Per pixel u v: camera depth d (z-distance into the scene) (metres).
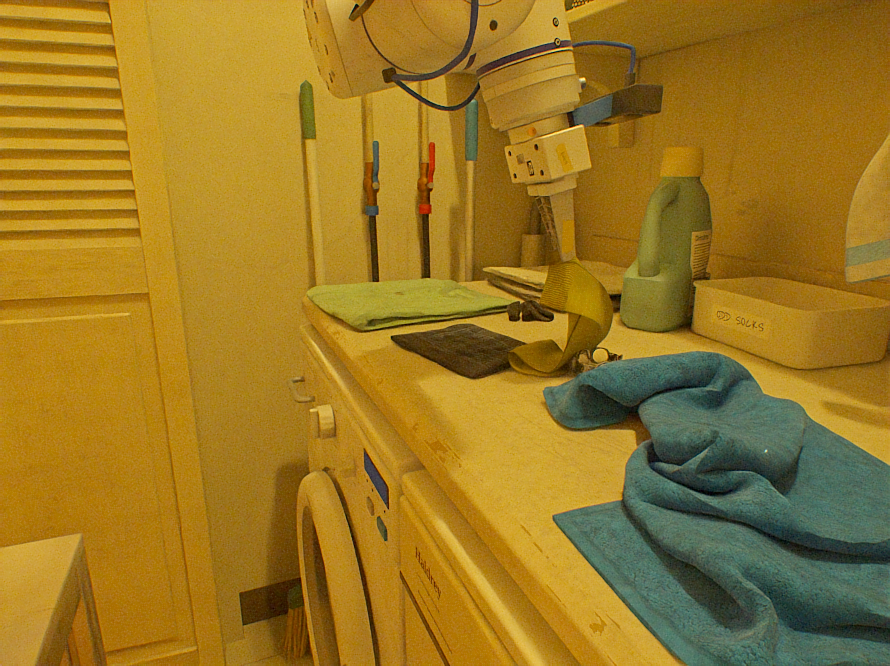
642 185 1.212
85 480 1.092
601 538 0.373
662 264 0.876
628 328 0.892
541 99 0.568
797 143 0.894
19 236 0.970
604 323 0.661
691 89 1.070
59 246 0.982
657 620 0.306
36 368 1.019
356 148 1.316
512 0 0.388
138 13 0.929
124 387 1.071
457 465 0.485
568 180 0.608
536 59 0.556
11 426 1.030
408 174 1.377
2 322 0.986
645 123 1.186
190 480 1.149
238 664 1.384
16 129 0.935
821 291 0.819
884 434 0.533
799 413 0.484
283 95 1.231
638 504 0.387
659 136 1.155
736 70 0.980
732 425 0.472
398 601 0.641
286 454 1.435
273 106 1.229
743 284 0.886
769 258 0.958
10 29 0.894
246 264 1.287
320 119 1.271
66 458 1.072
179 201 1.160
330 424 0.848
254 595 1.493
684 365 0.540
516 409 0.587
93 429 1.073
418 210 1.409
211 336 1.297
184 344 1.080
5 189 0.938
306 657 1.405
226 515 1.362
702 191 0.871
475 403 0.602
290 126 1.251
